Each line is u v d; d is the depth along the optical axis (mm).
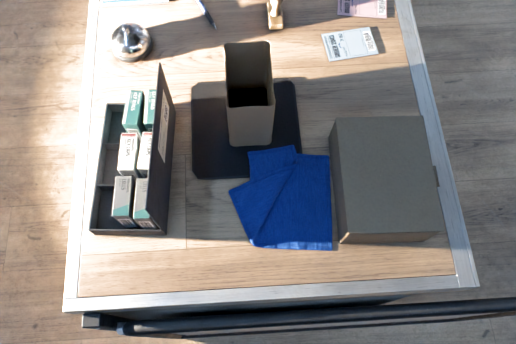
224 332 1249
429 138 849
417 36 935
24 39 1930
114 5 963
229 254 770
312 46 926
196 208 800
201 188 813
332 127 806
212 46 926
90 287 750
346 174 738
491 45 1915
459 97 1823
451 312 764
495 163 1717
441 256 768
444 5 1994
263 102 873
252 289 748
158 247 774
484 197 1667
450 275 757
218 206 801
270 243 775
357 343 1483
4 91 1836
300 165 823
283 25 946
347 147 756
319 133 853
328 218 790
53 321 1510
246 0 970
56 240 1610
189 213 796
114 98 882
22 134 1764
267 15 955
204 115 863
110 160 829
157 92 696
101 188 797
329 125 860
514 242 1606
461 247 774
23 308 1525
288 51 922
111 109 858
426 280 753
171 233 783
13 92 1834
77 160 834
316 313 762
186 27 944
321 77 899
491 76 1859
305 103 877
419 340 1487
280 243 775
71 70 1872
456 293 1541
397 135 764
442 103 1813
